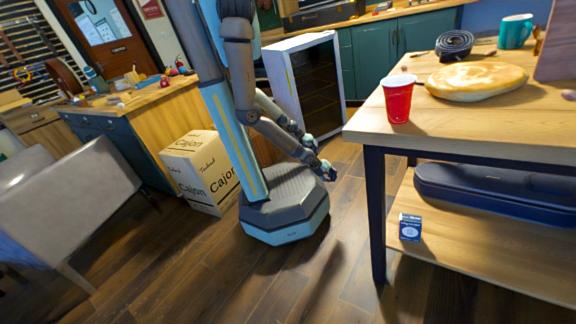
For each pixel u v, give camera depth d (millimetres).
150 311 1230
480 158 556
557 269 777
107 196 1493
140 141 1585
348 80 2476
